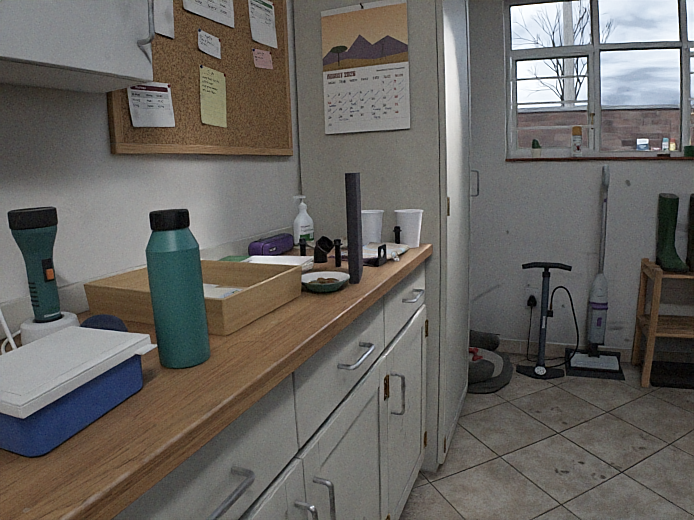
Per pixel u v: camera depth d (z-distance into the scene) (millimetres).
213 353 607
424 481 1571
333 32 1465
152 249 535
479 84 2481
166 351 555
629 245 2316
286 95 1491
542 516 1342
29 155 721
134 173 944
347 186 926
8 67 576
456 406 1859
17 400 343
